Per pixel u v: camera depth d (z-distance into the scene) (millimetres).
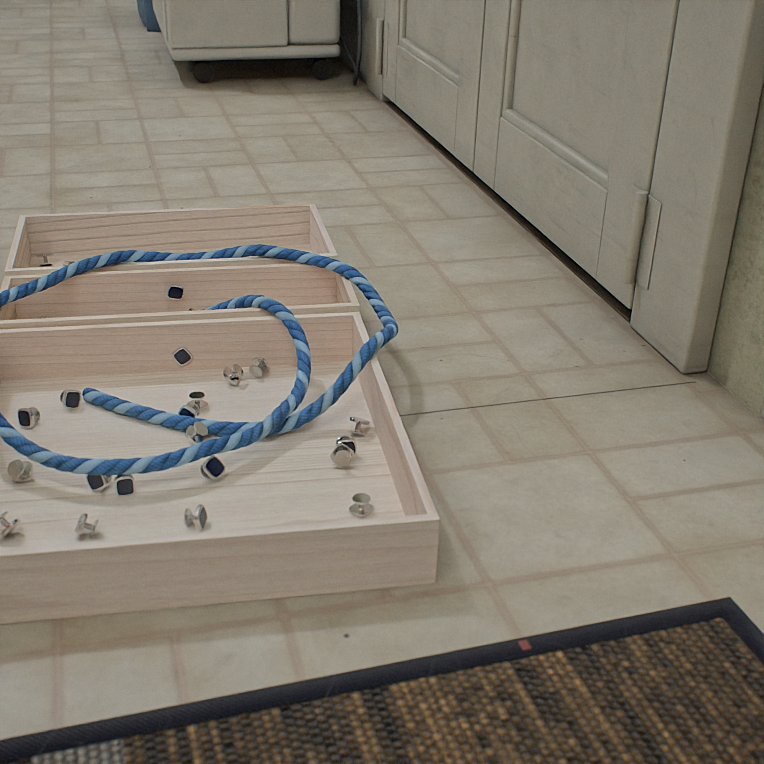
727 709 436
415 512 532
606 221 804
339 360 714
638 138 745
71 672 459
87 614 491
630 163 760
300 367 658
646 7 717
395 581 514
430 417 662
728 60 633
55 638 478
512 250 920
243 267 768
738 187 662
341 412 655
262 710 429
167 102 1343
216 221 882
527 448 633
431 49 1183
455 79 1102
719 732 425
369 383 650
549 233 908
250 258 783
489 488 594
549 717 430
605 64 797
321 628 489
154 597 493
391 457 590
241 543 487
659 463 622
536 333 774
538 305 818
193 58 1398
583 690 444
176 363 694
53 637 478
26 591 479
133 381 683
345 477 591
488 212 1006
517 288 846
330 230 951
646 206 741
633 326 780
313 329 700
